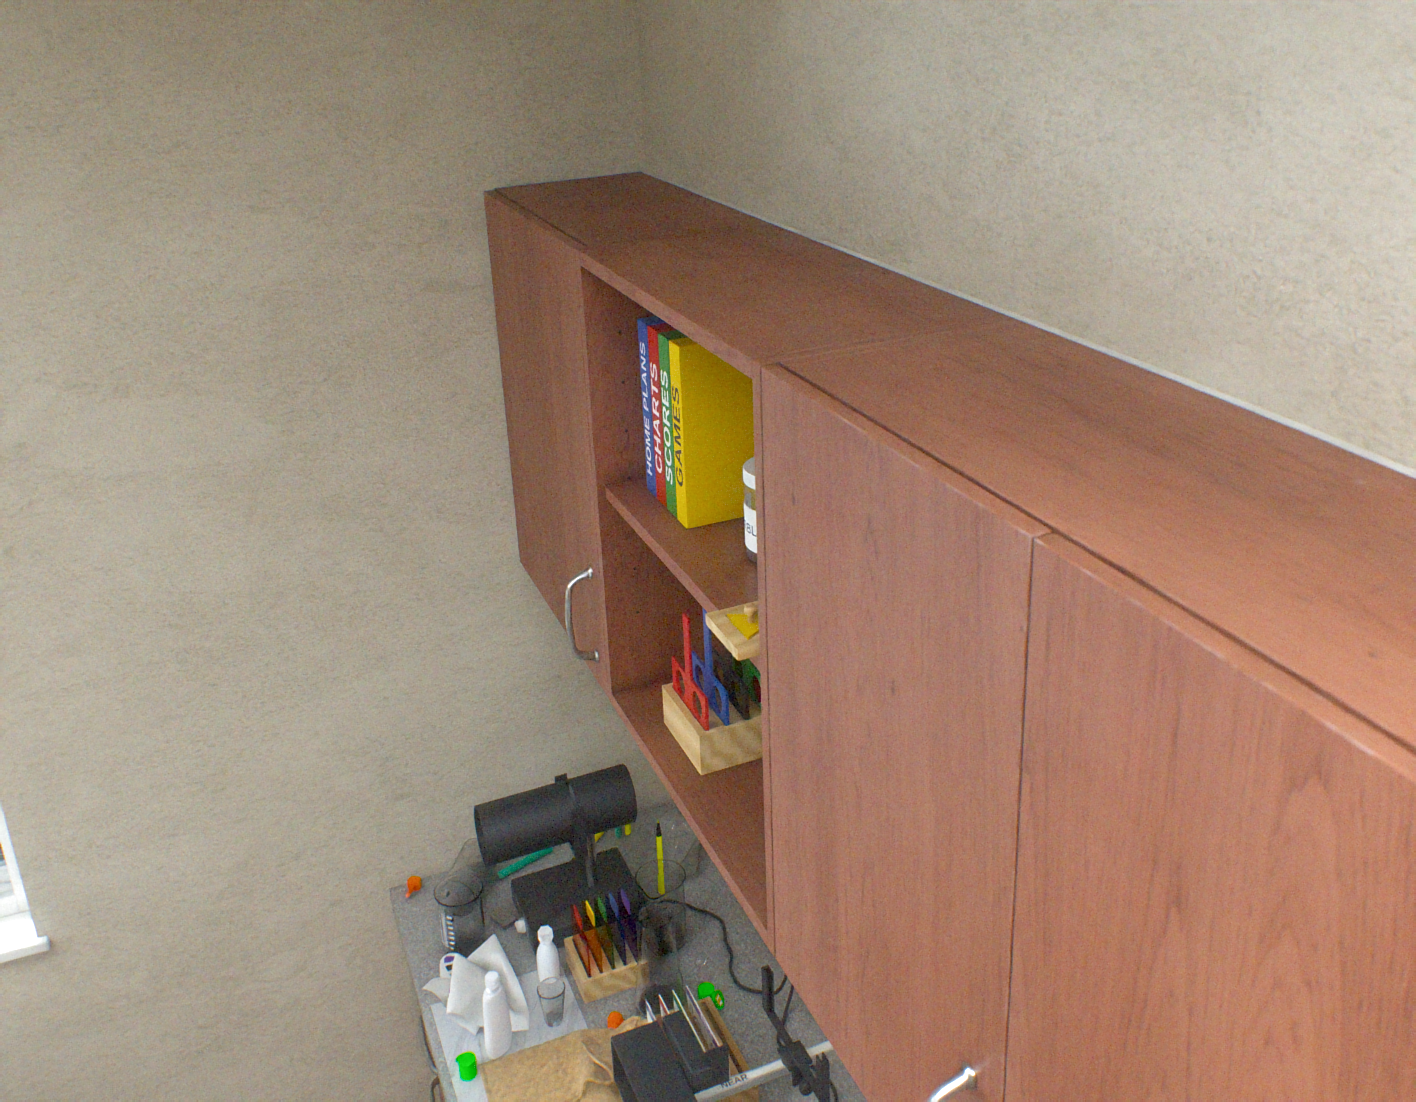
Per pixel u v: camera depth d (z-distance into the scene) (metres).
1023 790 0.911
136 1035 2.457
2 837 2.328
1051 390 1.106
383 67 2.092
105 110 1.959
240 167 2.057
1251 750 0.692
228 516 2.221
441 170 2.176
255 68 2.021
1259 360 1.038
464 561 2.410
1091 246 1.208
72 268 2.010
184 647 2.262
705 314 1.393
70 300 2.023
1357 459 0.935
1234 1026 0.741
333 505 2.284
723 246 1.698
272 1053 2.582
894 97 1.487
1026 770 0.903
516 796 2.339
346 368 2.218
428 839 2.566
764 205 1.865
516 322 2.131
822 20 1.616
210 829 2.385
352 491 2.289
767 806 1.399
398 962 2.628
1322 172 0.947
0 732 2.186
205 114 2.014
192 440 2.159
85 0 1.902
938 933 1.071
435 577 2.398
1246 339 1.047
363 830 2.505
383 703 2.438
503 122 2.190
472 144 2.182
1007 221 1.324
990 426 1.034
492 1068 2.112
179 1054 2.504
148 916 2.392
